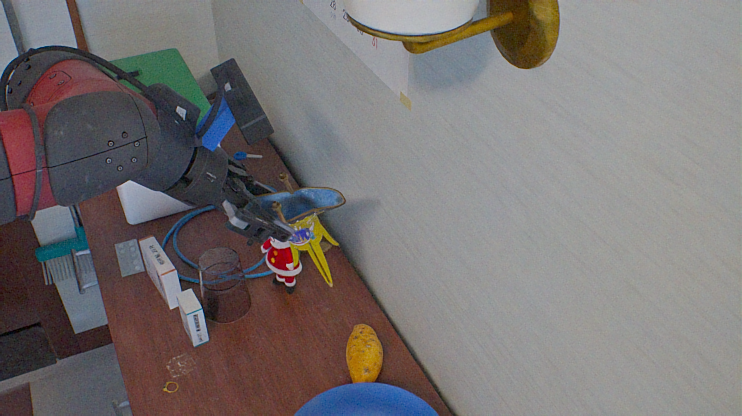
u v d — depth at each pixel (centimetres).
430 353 102.4
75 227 186.7
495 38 62.7
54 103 52.5
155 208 125.7
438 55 76.0
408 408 91.7
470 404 94.1
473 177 76.4
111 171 54.6
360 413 92.9
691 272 50.5
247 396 97.7
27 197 50.6
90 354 217.4
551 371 72.5
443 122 79.2
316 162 127.9
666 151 49.6
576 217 61.5
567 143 59.8
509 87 65.4
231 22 158.3
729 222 46.1
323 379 100.2
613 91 52.9
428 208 89.2
